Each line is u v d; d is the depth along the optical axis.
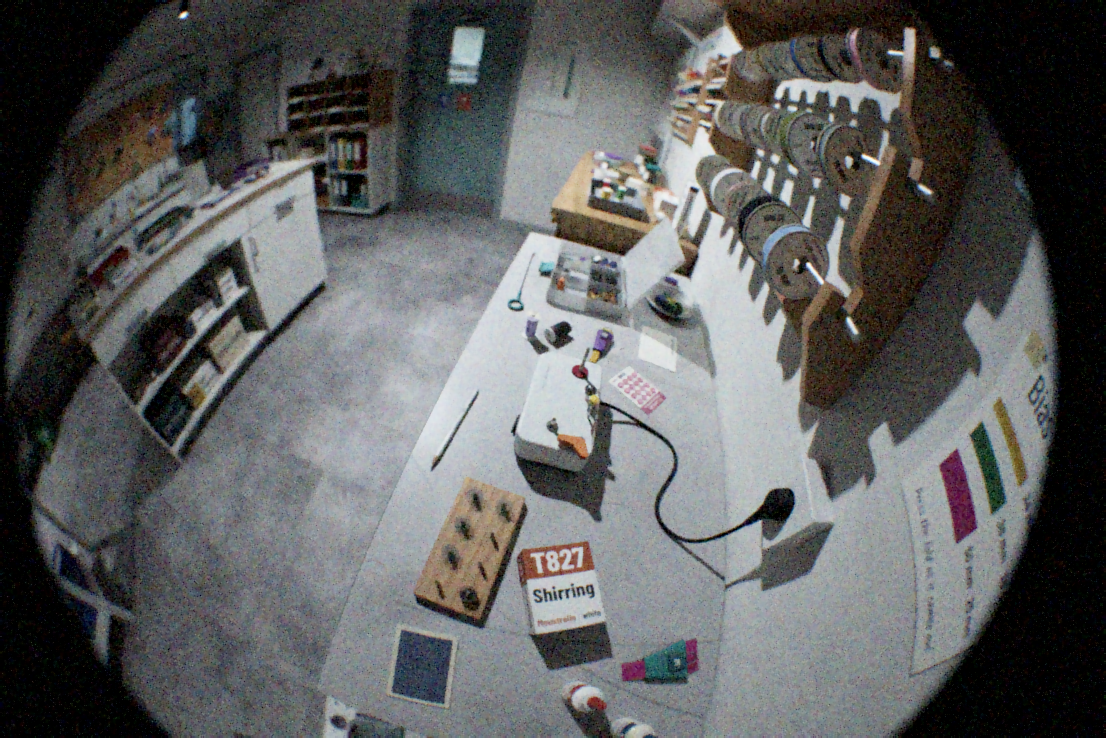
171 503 0.869
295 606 0.830
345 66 1.957
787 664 0.182
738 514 0.427
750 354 0.534
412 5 1.517
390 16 1.595
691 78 1.051
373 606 0.301
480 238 2.743
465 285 2.256
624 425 0.542
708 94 0.842
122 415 0.992
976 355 0.092
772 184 0.506
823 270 0.299
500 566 0.358
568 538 0.405
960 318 0.114
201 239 0.911
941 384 0.136
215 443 1.163
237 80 1.889
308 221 1.611
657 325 0.742
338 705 0.501
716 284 0.748
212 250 0.979
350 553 1.047
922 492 0.130
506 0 1.483
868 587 0.146
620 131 2.176
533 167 2.545
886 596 0.118
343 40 1.740
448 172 2.772
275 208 1.309
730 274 0.677
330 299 1.979
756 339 0.523
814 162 0.272
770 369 0.460
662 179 1.498
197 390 1.127
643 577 0.375
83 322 0.392
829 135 0.188
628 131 2.160
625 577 0.374
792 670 0.169
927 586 0.077
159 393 0.953
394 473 1.319
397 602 0.312
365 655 0.254
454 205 3.003
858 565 0.174
